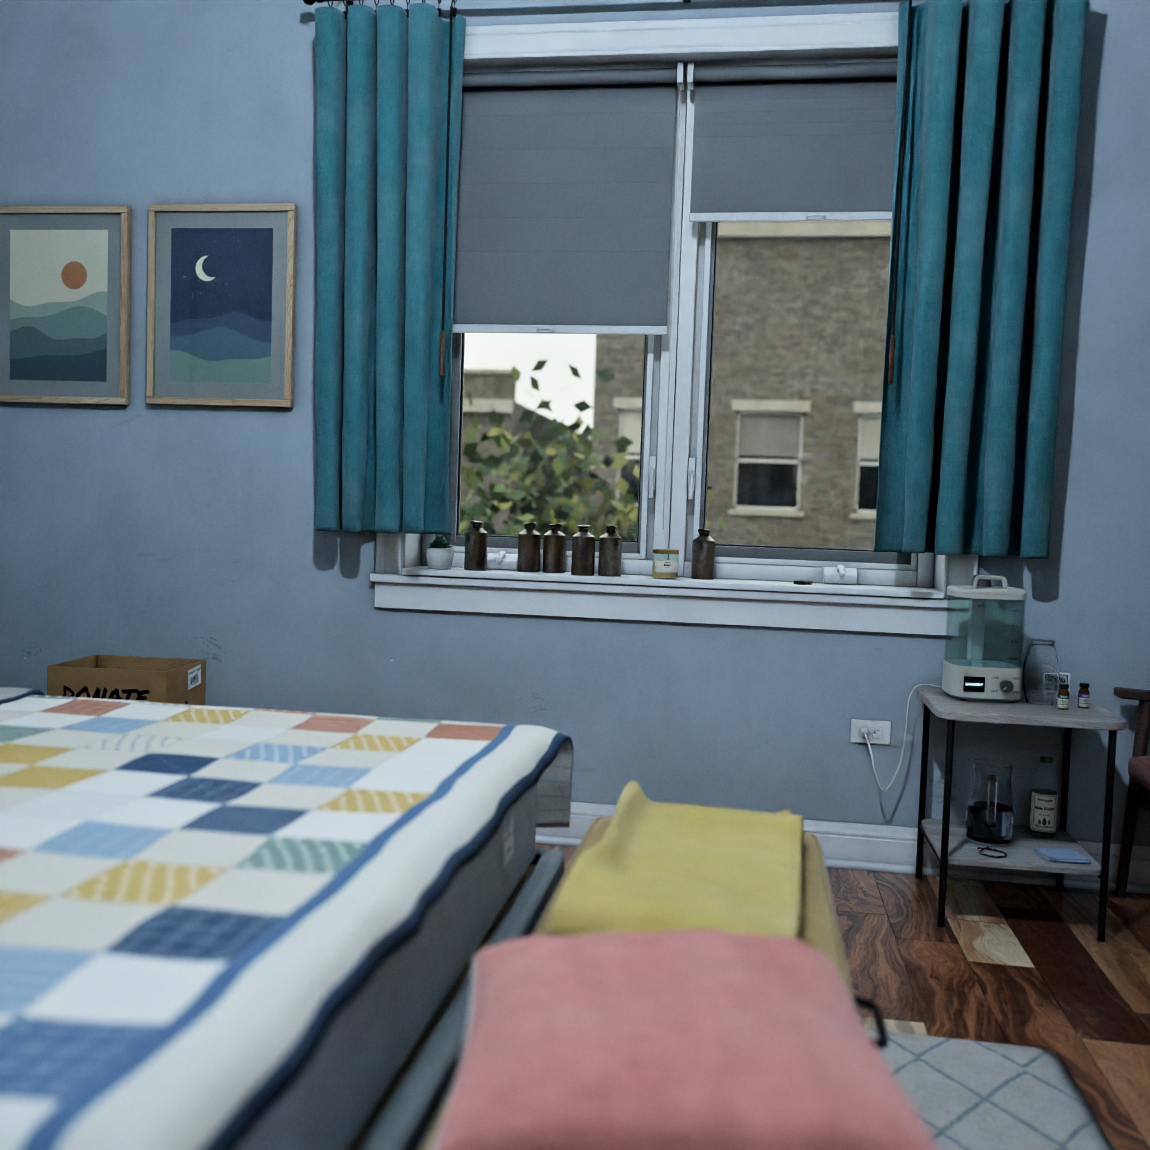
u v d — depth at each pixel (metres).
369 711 3.527
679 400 3.490
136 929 1.117
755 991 1.042
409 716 3.508
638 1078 0.899
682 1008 0.990
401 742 2.033
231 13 3.490
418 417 3.273
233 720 2.181
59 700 2.318
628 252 3.426
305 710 3.560
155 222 3.538
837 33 3.204
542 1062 0.916
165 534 3.605
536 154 3.459
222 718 2.197
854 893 3.076
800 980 1.090
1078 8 2.965
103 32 3.557
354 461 3.323
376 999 1.226
